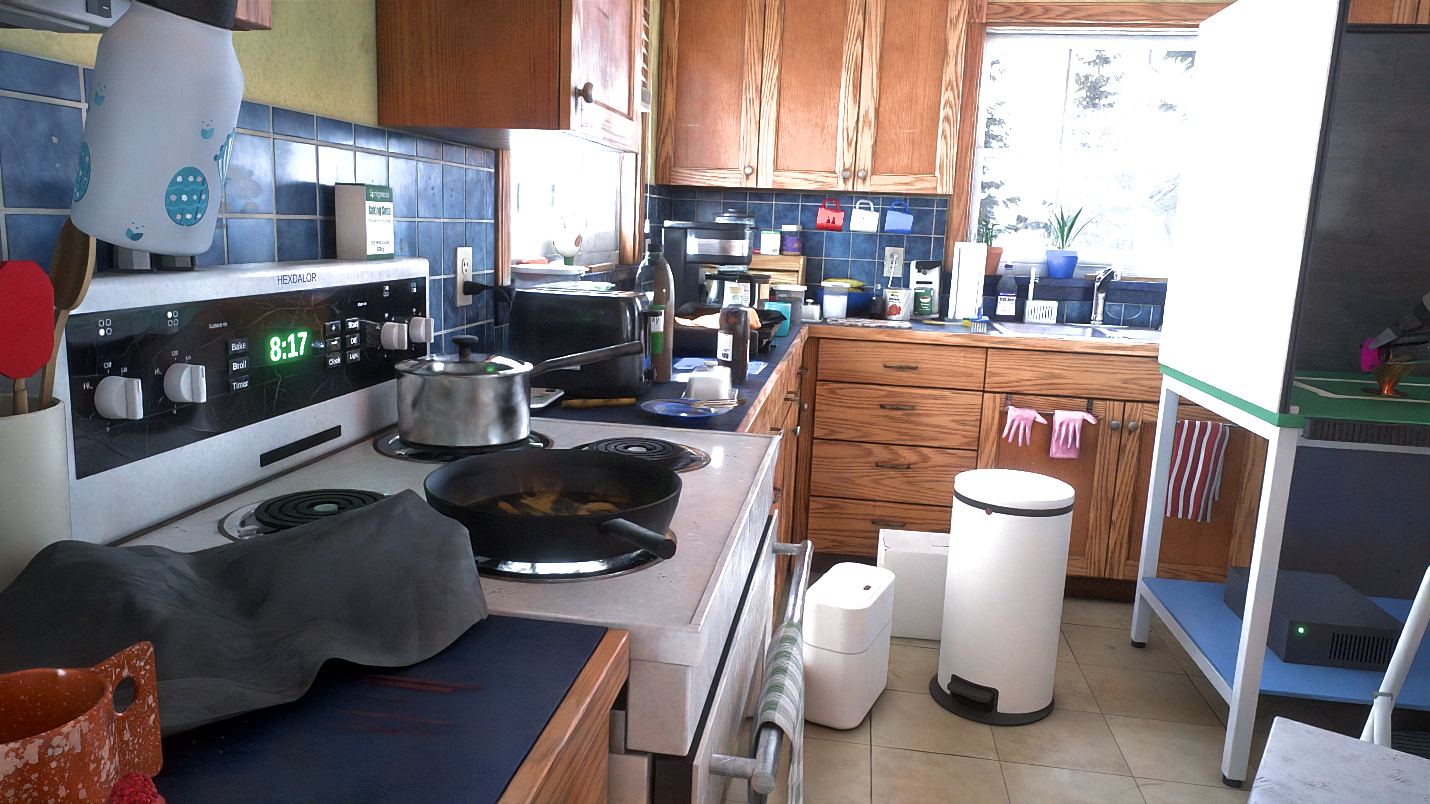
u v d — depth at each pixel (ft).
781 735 3.030
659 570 3.016
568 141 5.636
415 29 4.952
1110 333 10.976
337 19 4.629
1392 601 9.273
